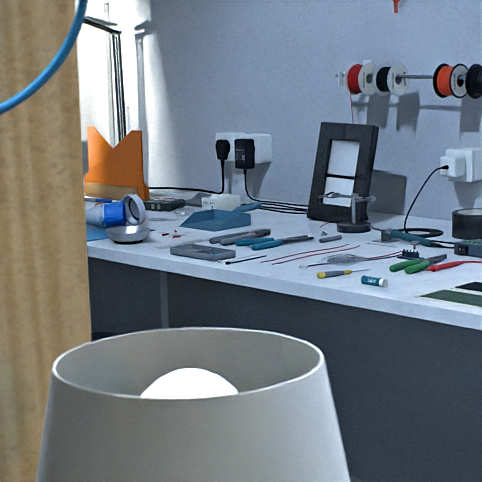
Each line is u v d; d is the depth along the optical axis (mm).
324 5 3034
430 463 2999
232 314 3420
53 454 549
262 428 526
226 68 3303
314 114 3107
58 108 692
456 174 2732
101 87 3648
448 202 2855
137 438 520
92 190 3362
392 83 2785
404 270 2314
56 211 698
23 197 683
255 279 2311
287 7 3120
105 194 3325
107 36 3612
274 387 530
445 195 2858
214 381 572
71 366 600
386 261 2402
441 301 2056
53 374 559
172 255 2518
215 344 636
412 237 2560
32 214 688
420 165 2897
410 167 2918
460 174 2741
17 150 677
